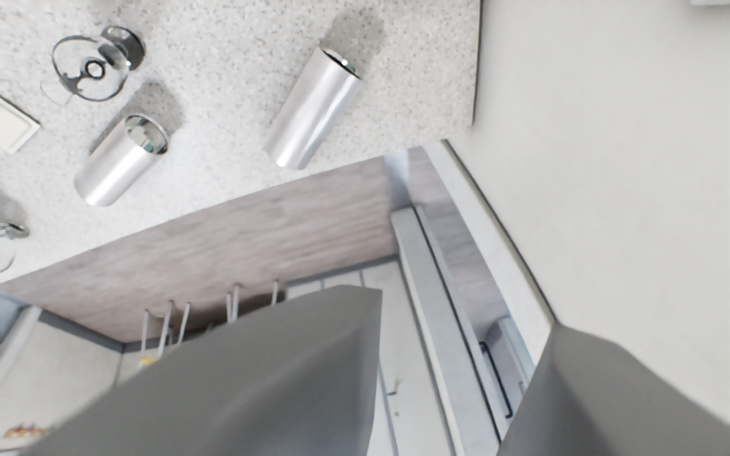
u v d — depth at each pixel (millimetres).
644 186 123
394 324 1761
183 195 320
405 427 1411
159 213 334
